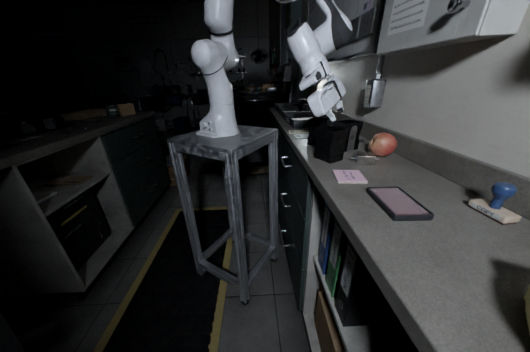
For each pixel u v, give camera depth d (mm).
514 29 392
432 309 244
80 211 1303
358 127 742
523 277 276
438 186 505
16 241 997
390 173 582
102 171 1417
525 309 227
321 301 818
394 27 608
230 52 860
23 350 900
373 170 605
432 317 236
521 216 390
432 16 482
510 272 284
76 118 1674
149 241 1653
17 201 906
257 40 5025
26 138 1093
